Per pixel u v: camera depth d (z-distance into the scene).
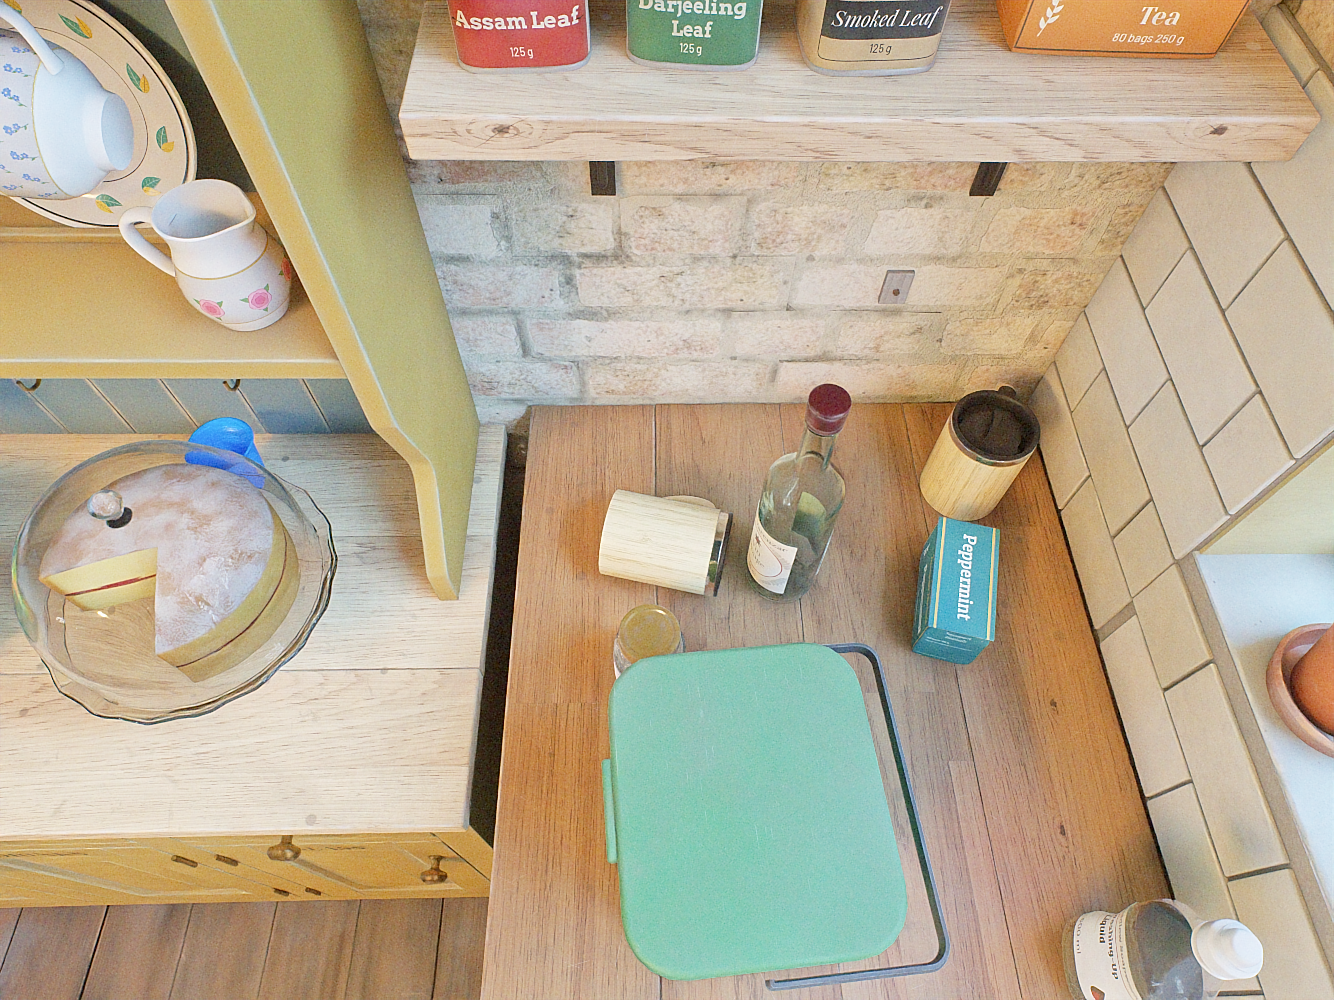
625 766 0.605
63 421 1.012
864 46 0.519
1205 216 0.703
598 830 0.773
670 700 0.630
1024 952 0.729
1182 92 0.531
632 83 0.527
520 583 0.899
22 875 1.172
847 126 0.518
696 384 1.002
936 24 0.513
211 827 0.807
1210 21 0.528
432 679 0.884
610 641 0.867
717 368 0.977
